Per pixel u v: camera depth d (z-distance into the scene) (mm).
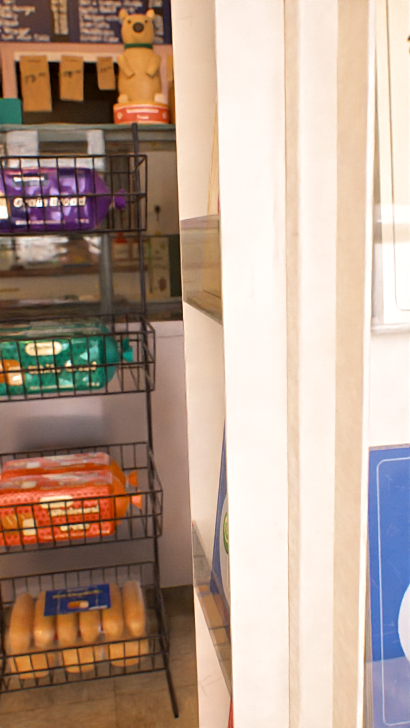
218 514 538
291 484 392
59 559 1781
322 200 347
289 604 413
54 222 1236
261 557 404
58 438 1718
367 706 395
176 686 1539
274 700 426
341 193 340
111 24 3674
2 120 1606
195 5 479
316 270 353
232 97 348
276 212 364
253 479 393
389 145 331
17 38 3598
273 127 355
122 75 1673
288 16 340
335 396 368
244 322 373
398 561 382
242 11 341
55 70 8060
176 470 1796
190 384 534
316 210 347
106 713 1458
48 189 1221
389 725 389
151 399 1744
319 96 336
